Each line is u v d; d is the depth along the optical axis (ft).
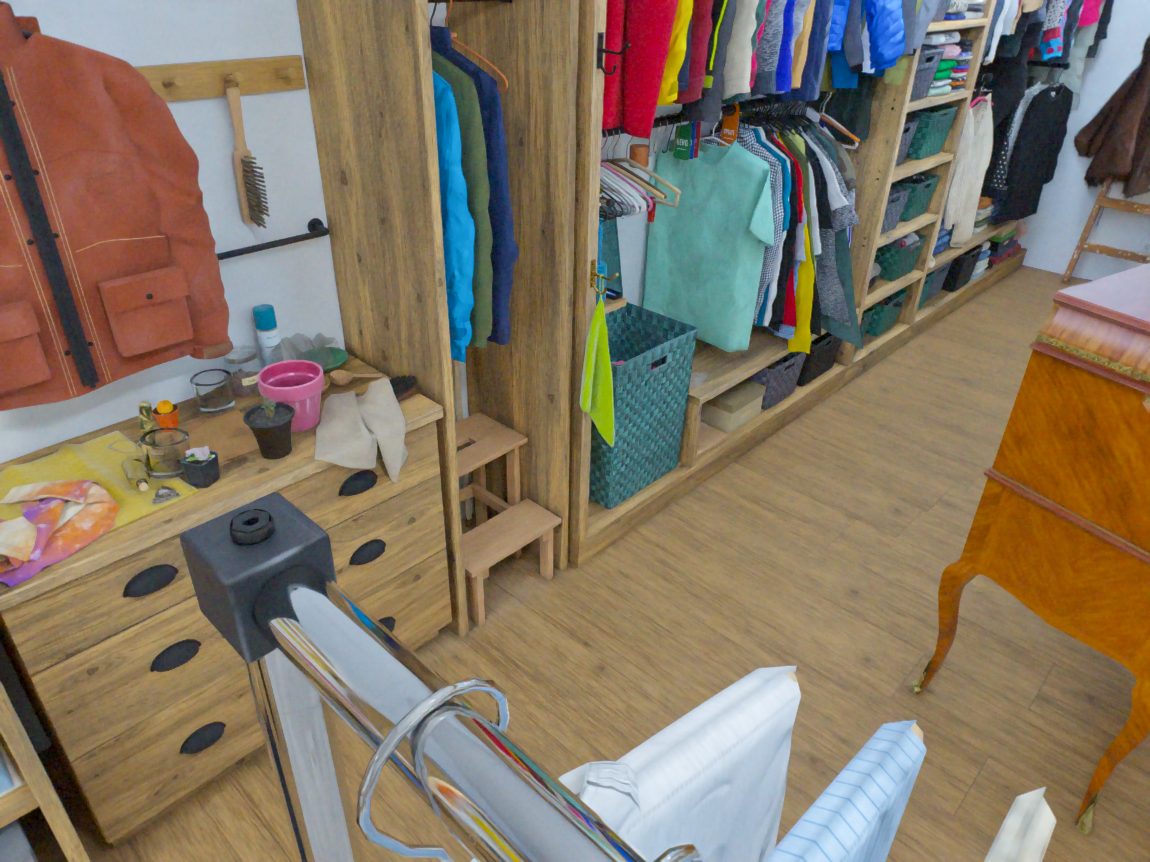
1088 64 15.504
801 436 11.080
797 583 8.469
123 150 4.871
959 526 9.381
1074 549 5.645
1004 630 7.931
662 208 9.535
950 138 12.122
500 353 7.925
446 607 7.322
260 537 0.797
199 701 5.663
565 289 6.938
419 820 6.078
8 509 5.031
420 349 6.336
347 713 0.682
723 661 7.510
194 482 5.262
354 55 5.555
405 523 6.525
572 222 6.673
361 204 6.176
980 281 15.696
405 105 5.360
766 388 10.758
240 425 5.968
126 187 4.948
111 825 5.504
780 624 7.942
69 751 5.061
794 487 10.007
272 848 5.867
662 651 7.604
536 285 7.181
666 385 8.743
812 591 8.366
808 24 8.070
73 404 5.727
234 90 5.573
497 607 8.071
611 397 7.362
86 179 4.755
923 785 6.420
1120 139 14.958
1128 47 14.990
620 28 6.236
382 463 6.100
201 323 5.591
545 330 7.319
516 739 6.721
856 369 12.520
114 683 5.117
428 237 5.718
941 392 12.296
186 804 6.154
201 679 5.606
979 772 6.534
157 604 5.134
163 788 5.714
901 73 9.793
